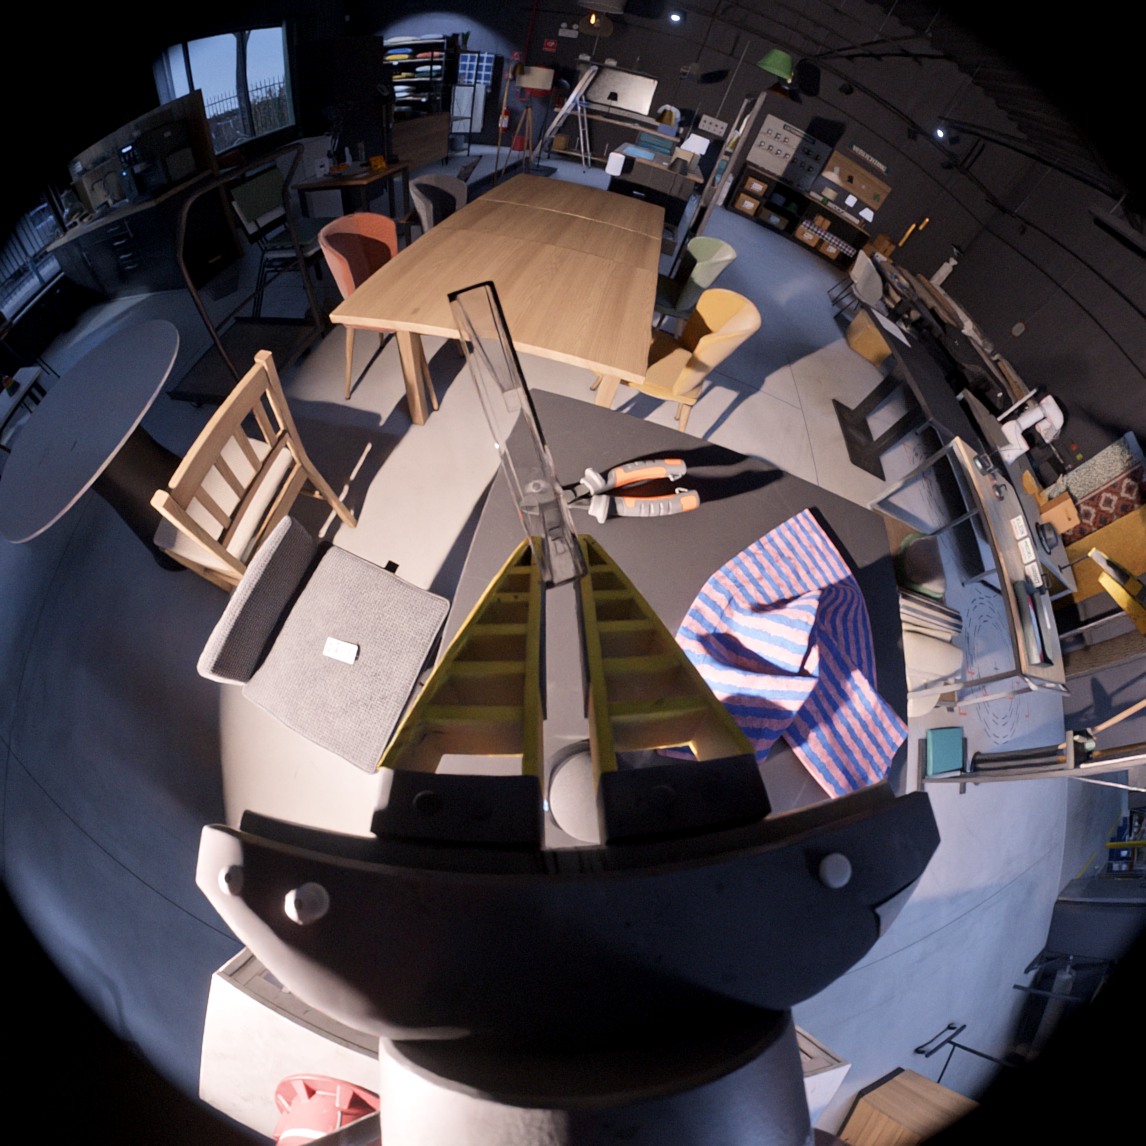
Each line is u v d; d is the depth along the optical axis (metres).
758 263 3.569
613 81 3.079
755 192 4.224
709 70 2.658
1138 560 1.360
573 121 3.810
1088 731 0.818
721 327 1.306
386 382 1.651
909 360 1.692
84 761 0.626
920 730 1.578
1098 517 1.716
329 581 0.706
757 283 3.211
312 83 1.081
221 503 0.817
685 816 0.056
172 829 0.712
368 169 1.384
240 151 1.900
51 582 0.783
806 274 3.995
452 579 1.368
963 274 3.842
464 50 1.951
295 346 1.433
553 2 1.817
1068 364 2.256
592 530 0.395
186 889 0.631
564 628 0.350
